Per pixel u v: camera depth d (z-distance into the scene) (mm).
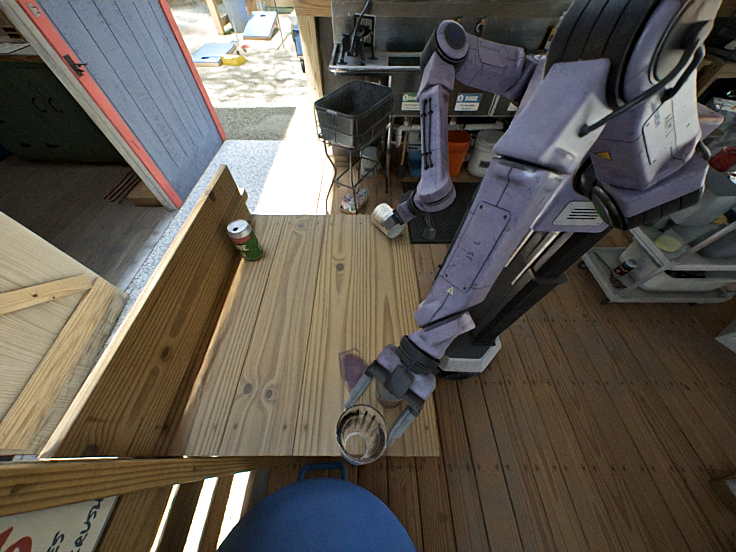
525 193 252
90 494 303
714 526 1106
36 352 1226
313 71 2375
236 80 4242
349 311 676
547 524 1103
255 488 965
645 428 1318
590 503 1145
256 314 669
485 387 1428
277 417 529
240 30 5987
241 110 3560
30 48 2036
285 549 560
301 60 4324
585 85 212
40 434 1218
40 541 322
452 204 2365
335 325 652
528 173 243
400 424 380
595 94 214
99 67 1622
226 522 1102
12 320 1151
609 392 1417
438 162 553
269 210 2312
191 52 5134
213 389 561
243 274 746
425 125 571
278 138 3100
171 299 536
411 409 377
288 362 596
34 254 1249
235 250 801
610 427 1319
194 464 486
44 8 1351
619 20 192
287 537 572
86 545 374
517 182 255
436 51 558
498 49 604
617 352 1552
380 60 2102
